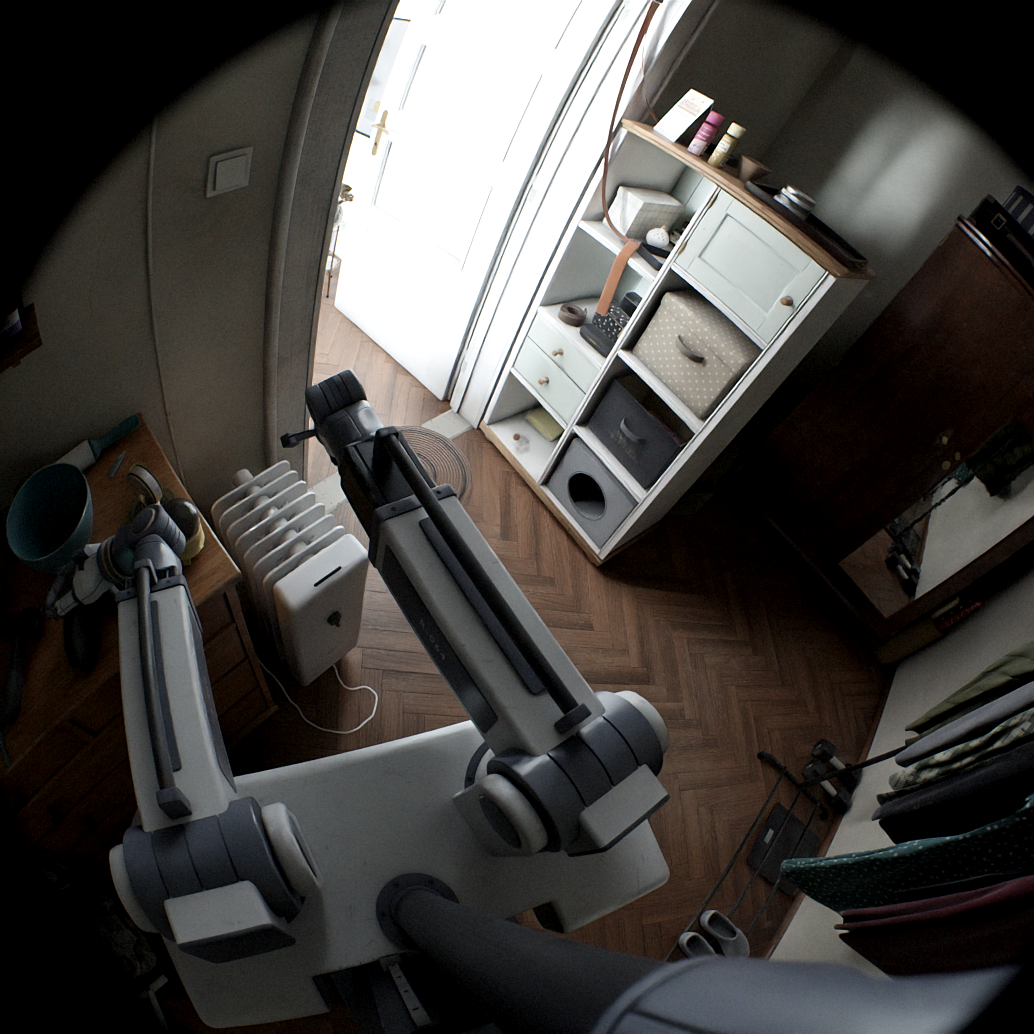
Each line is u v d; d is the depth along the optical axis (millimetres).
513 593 516
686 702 2051
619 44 986
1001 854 749
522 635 464
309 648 1289
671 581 2316
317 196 789
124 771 845
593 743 457
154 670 369
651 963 120
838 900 1203
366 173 1779
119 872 259
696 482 2328
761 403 1724
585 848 441
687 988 85
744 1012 66
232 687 1088
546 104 1236
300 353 1133
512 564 2068
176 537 563
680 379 1552
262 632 1436
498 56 1171
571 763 440
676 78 1143
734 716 2099
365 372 2269
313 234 867
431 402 2318
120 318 642
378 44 545
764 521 2635
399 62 1329
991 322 1419
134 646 402
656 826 1756
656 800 455
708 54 1087
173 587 464
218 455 1170
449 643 483
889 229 1879
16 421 550
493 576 518
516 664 477
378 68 1626
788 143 1899
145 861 268
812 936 1502
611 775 449
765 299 1217
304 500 1215
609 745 460
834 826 1979
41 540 607
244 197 672
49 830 647
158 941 955
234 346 957
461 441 2270
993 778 826
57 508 633
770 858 1806
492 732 489
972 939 655
